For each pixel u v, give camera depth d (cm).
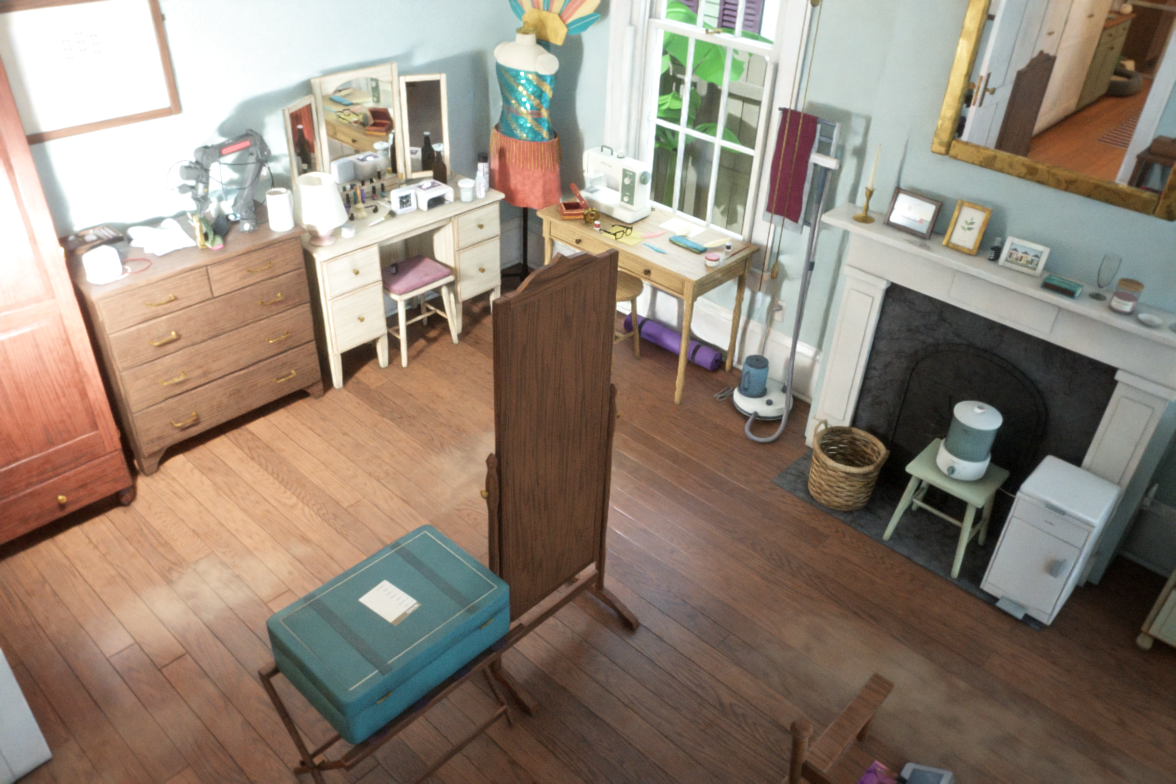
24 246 313.3
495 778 292.9
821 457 396.8
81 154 373.5
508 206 569.9
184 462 413.9
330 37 433.6
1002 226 345.1
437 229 488.2
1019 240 334.7
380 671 242.3
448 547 281.5
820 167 421.9
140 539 372.9
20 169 302.4
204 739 299.6
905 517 404.8
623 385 481.6
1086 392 346.8
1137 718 323.2
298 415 447.0
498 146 502.5
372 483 408.0
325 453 423.9
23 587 349.2
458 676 264.2
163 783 286.3
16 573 354.8
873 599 364.2
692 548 383.3
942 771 246.5
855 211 377.3
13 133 296.6
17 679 315.3
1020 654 344.6
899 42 344.6
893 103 355.4
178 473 407.5
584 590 342.9
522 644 337.7
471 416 452.8
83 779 286.2
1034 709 324.3
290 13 414.2
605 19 473.5
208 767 291.5
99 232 380.2
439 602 263.1
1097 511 328.9
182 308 383.4
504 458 270.2
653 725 311.8
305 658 244.8
